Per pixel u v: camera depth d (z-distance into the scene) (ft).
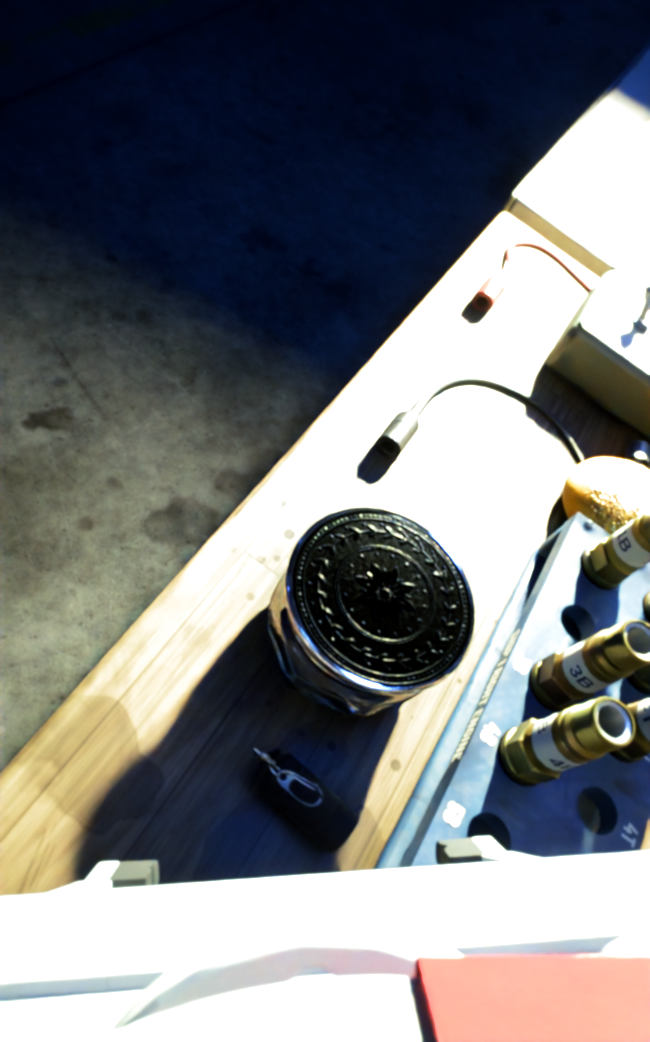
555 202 2.051
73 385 4.809
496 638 1.247
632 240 2.094
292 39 7.771
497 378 1.609
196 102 6.694
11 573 4.088
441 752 1.112
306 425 5.313
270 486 1.270
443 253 6.864
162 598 1.109
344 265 6.303
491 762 0.993
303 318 5.827
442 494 1.394
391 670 0.970
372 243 6.577
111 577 4.272
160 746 1.004
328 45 7.961
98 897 0.435
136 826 0.948
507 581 1.347
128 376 4.991
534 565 1.352
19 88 5.989
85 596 4.167
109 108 6.247
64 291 5.153
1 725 3.706
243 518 1.221
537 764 0.940
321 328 5.841
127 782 0.969
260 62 7.358
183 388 5.099
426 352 1.571
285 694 1.100
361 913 0.395
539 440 1.559
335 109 7.410
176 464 4.786
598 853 0.982
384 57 8.247
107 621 4.141
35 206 5.439
